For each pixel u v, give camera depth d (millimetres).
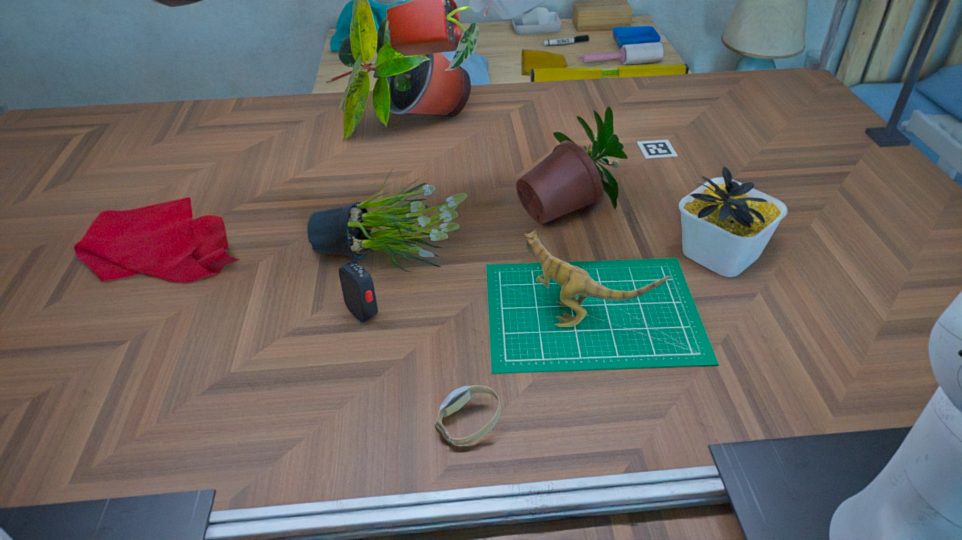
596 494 708
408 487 750
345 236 1004
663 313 954
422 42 875
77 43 2017
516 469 766
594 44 1931
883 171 1237
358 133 1371
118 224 1133
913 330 926
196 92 2147
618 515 721
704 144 1320
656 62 1830
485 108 1448
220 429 814
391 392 854
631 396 845
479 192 1200
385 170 1261
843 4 1482
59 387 867
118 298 997
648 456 777
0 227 1137
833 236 1090
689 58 2216
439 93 1308
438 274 1029
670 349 901
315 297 993
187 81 2121
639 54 1787
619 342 912
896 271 1022
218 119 1425
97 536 672
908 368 874
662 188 1203
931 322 938
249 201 1187
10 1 1926
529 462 773
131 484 758
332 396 850
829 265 1034
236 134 1374
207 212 1163
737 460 730
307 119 1420
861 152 1289
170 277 1019
